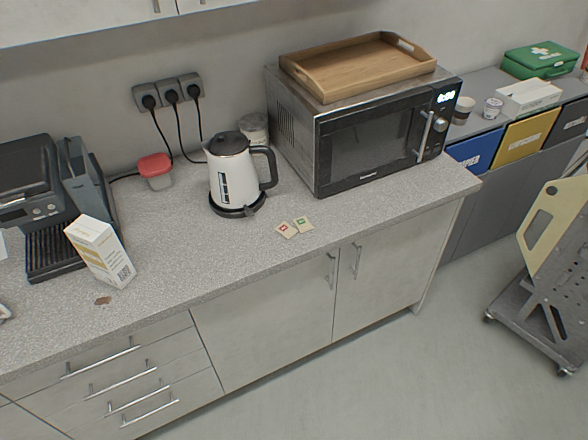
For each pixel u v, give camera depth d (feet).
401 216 3.882
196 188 4.217
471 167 5.281
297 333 4.872
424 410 5.381
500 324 6.239
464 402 5.438
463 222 6.272
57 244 3.491
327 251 3.701
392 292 5.349
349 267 4.335
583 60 6.543
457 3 5.007
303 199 4.047
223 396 5.590
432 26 5.071
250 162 3.643
